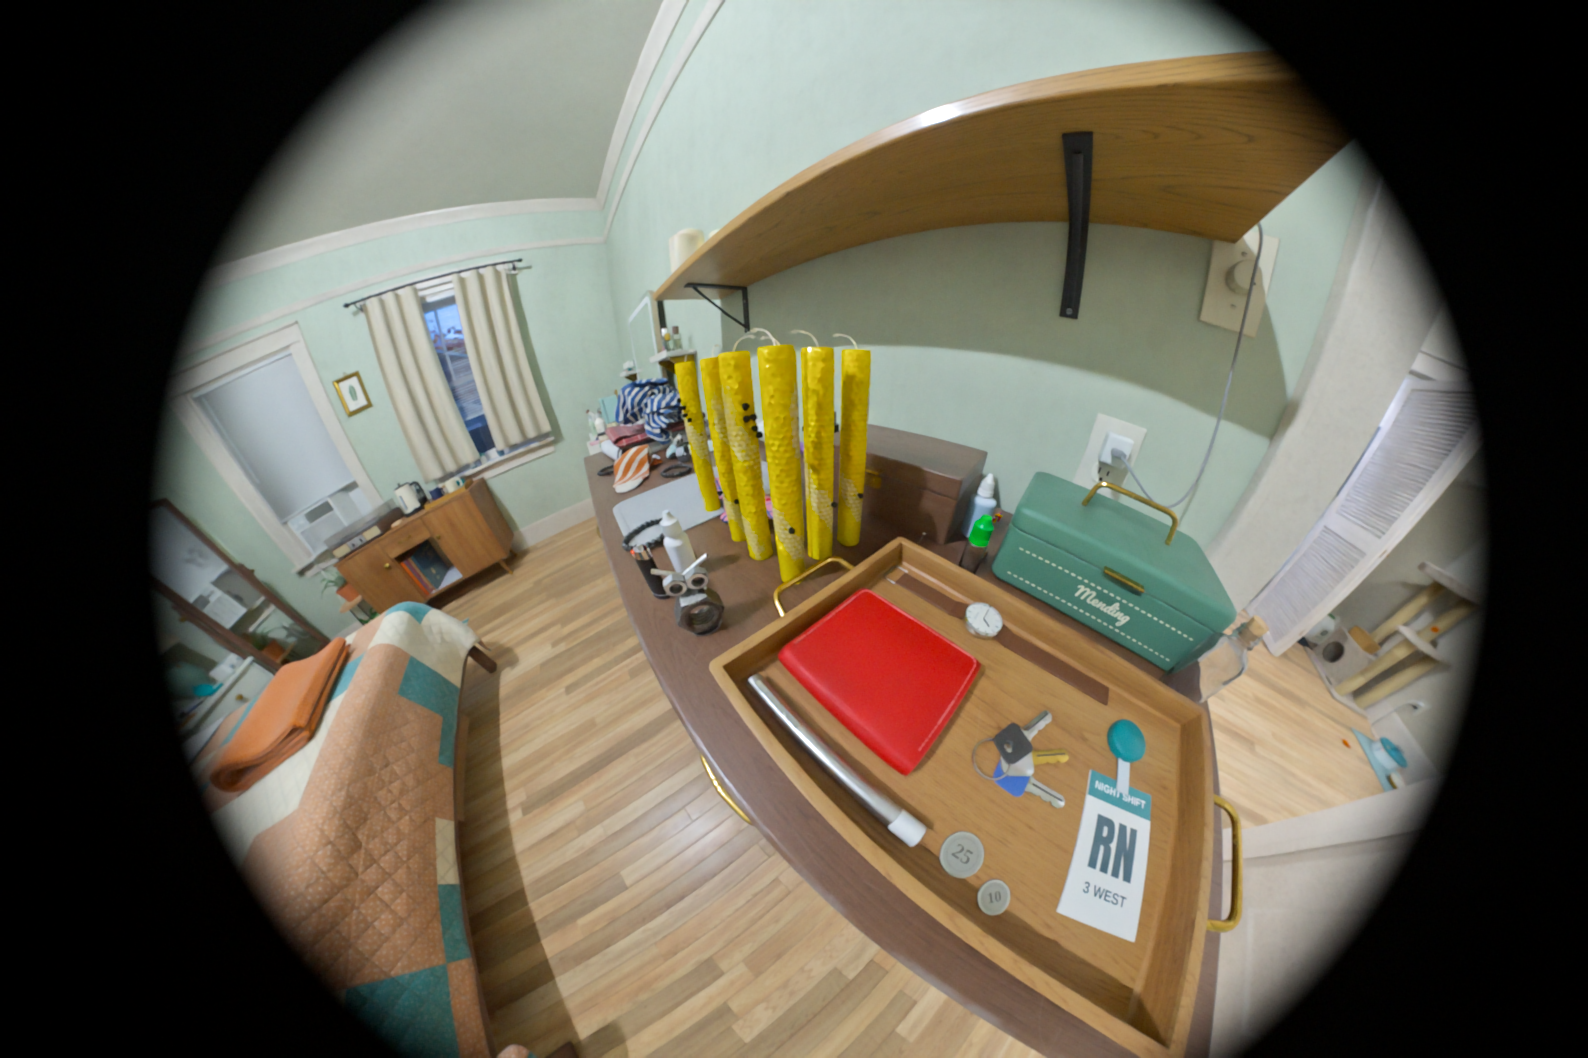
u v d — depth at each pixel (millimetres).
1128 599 153
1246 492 119
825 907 380
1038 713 136
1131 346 175
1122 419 220
